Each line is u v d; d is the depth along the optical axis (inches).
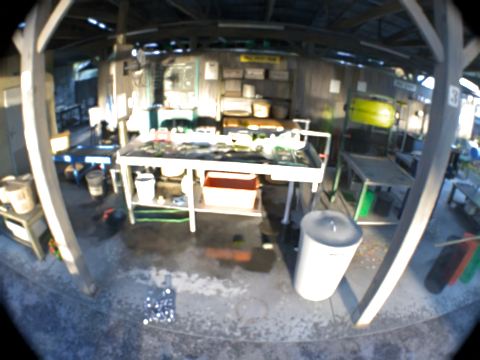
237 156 107.56
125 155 104.24
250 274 91.56
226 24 154.75
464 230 112.93
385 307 72.90
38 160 46.84
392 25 183.33
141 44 344.29
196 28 178.30
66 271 77.62
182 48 187.05
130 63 95.71
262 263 97.28
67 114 364.59
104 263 87.14
